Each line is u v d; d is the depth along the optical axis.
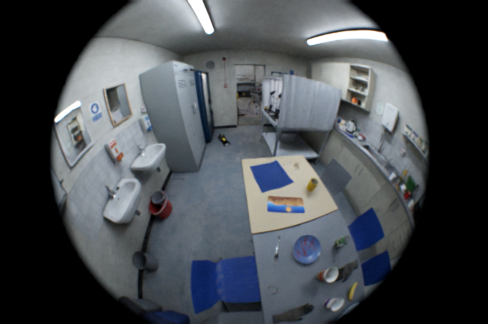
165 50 1.284
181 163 1.890
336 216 0.590
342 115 1.754
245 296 0.380
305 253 0.441
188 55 2.130
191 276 0.324
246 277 0.520
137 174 1.077
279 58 2.369
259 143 2.845
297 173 0.998
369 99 0.859
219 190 1.731
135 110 1.007
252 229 0.623
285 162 1.133
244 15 0.664
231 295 0.391
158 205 1.353
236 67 8.282
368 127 1.120
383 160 0.790
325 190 0.803
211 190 1.730
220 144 2.850
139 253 0.628
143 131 1.207
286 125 1.530
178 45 1.324
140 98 1.061
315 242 0.477
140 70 0.884
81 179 0.243
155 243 0.937
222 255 0.959
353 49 0.593
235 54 2.289
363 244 0.384
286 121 1.496
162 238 1.022
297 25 0.707
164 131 1.480
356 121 1.395
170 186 1.758
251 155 2.448
